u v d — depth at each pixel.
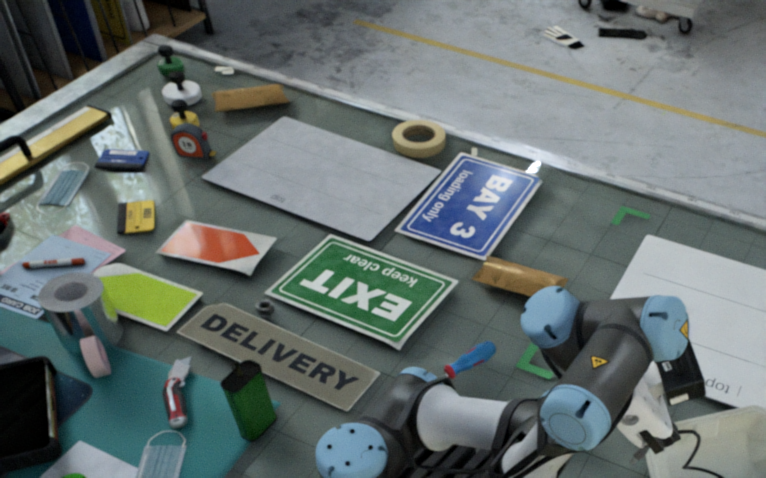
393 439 1.003
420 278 1.527
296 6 4.155
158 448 1.263
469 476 1.218
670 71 3.909
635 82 3.829
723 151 3.496
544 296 0.787
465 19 4.149
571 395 0.667
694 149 3.495
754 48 4.094
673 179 3.349
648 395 0.897
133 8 3.609
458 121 3.549
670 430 0.924
